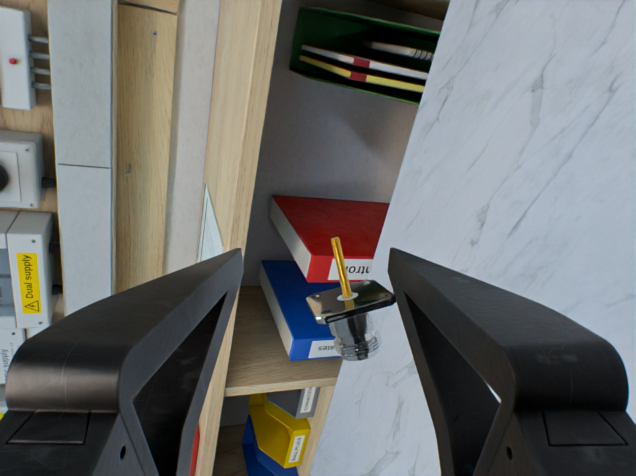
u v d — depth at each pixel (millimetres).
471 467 98
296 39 688
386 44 612
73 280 682
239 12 498
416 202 454
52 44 531
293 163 804
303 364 714
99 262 682
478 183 371
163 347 87
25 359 71
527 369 70
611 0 267
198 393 110
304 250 624
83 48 543
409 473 451
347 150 827
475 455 99
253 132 463
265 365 694
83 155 601
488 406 104
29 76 569
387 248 505
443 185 414
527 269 321
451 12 410
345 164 840
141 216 740
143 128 676
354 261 621
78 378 70
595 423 69
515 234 332
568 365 70
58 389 70
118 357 72
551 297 301
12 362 71
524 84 328
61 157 593
